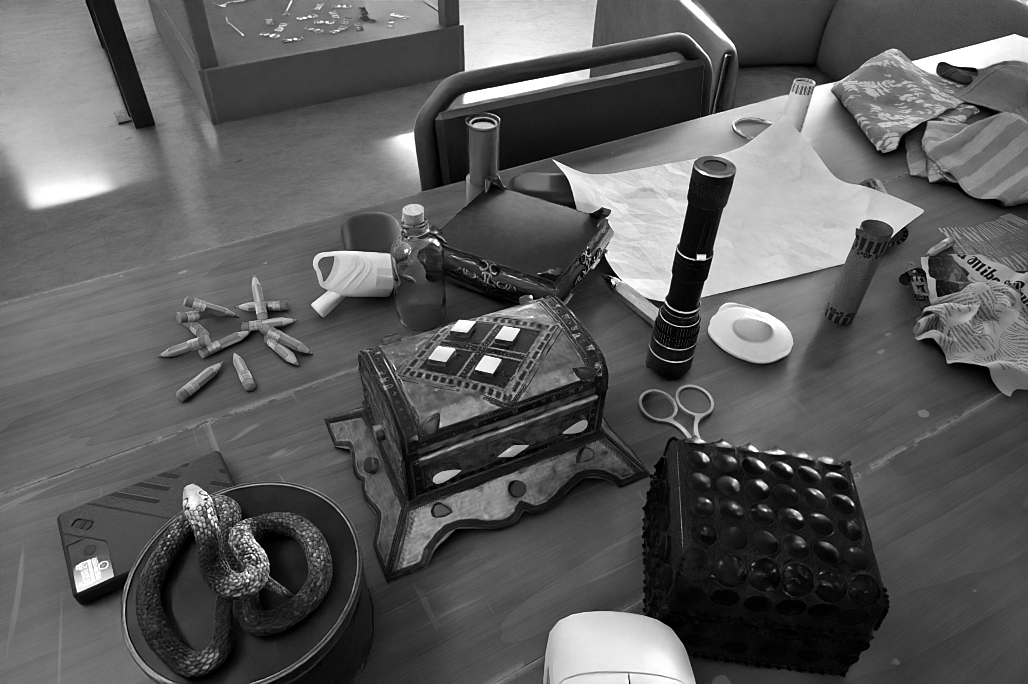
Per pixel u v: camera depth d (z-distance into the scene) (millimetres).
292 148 2387
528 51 3056
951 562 428
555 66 816
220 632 313
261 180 2233
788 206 717
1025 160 749
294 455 476
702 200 437
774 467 377
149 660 313
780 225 691
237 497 376
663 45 870
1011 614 405
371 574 414
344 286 569
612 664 297
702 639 370
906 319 593
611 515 447
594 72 1830
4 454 471
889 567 425
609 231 623
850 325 586
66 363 533
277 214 2095
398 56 2681
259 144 2402
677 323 503
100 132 2438
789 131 761
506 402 406
